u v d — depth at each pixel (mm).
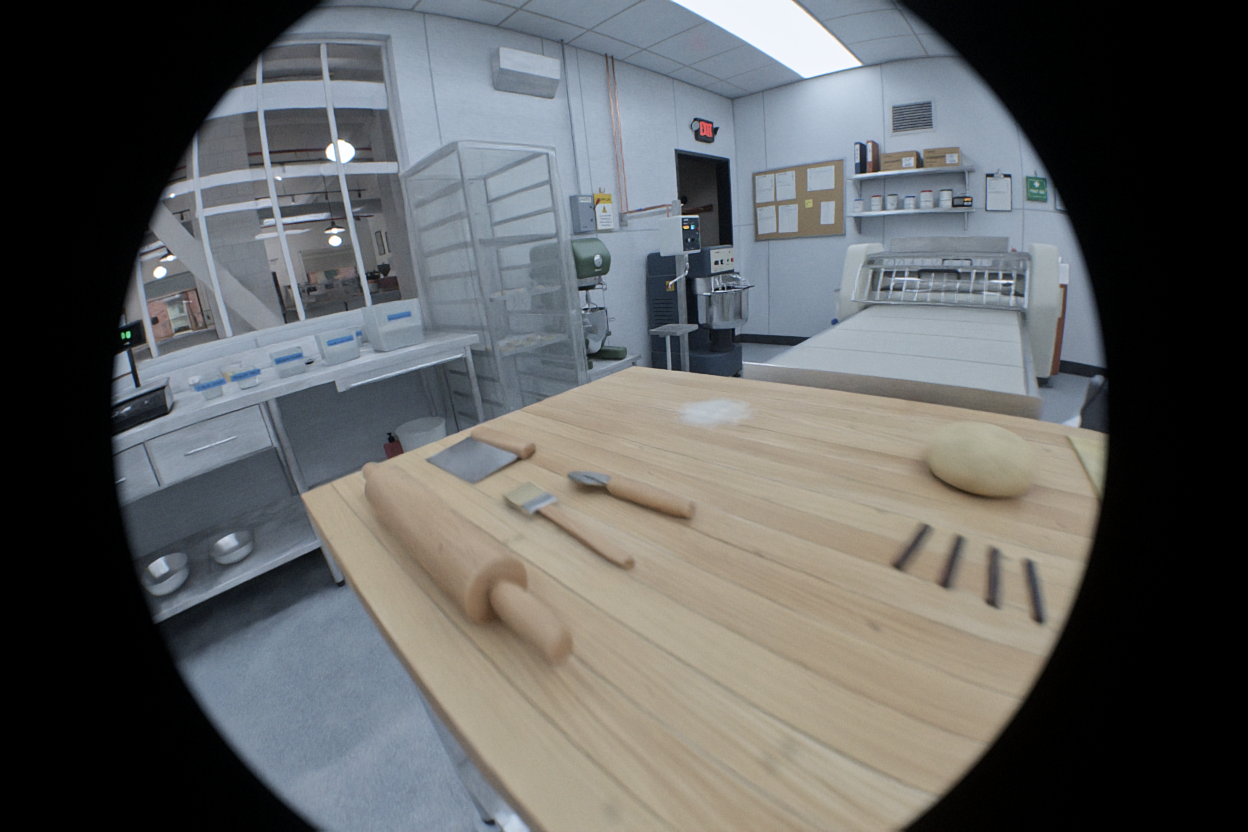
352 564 448
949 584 320
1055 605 275
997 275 1373
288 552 1630
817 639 303
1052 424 550
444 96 2386
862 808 191
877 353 991
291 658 1419
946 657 266
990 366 819
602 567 408
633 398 875
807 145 4144
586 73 3077
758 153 4514
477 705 283
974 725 215
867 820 184
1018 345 941
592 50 3054
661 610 350
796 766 222
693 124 4003
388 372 1790
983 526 383
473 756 275
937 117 3276
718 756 235
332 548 494
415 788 993
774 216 4622
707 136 4197
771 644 305
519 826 694
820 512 448
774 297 4940
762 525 440
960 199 3290
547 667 309
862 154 3704
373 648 1460
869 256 1581
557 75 2789
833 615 321
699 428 694
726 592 360
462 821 914
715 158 4414
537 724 267
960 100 3079
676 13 2590
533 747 252
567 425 773
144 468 1199
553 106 2934
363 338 2311
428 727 1164
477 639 340
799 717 250
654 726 258
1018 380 728
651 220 3869
